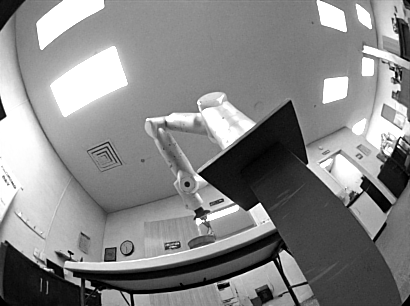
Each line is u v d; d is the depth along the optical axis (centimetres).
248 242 46.8
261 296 261.0
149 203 302.8
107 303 125.8
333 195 16.3
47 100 145.9
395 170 136.8
